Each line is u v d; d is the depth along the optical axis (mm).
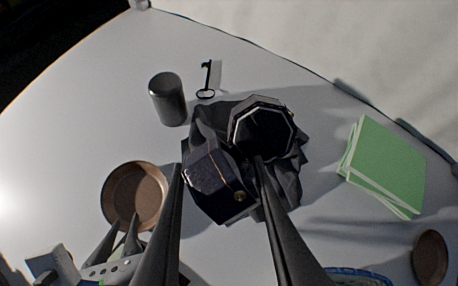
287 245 75
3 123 404
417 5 288
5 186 333
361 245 374
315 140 479
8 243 281
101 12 2079
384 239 382
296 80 563
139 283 62
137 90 493
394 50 394
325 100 542
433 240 379
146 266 68
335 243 374
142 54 556
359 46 443
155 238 78
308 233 380
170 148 432
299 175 434
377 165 404
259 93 525
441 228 400
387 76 458
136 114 461
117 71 518
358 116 531
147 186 385
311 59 560
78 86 484
